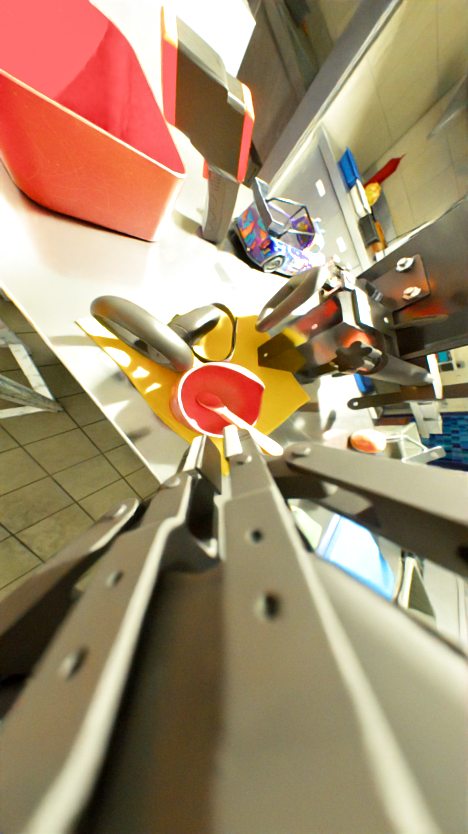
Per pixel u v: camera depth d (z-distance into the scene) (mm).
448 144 1049
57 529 743
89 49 167
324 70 806
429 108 1026
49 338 165
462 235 215
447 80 928
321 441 423
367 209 1055
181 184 186
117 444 912
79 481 806
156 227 221
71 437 813
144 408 204
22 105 118
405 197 1236
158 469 203
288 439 351
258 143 1124
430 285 236
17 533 680
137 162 158
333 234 1122
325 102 850
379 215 1341
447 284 222
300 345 245
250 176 1416
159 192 185
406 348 271
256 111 1057
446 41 792
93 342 185
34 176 153
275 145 1029
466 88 895
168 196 191
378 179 1161
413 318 231
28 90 113
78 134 135
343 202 1014
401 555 3067
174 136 436
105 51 169
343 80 795
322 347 252
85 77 179
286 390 370
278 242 328
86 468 827
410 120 1054
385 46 747
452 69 892
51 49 162
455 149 1044
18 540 679
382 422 3619
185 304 259
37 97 116
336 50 763
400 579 712
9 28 149
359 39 720
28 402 493
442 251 229
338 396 518
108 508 851
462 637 1058
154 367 217
